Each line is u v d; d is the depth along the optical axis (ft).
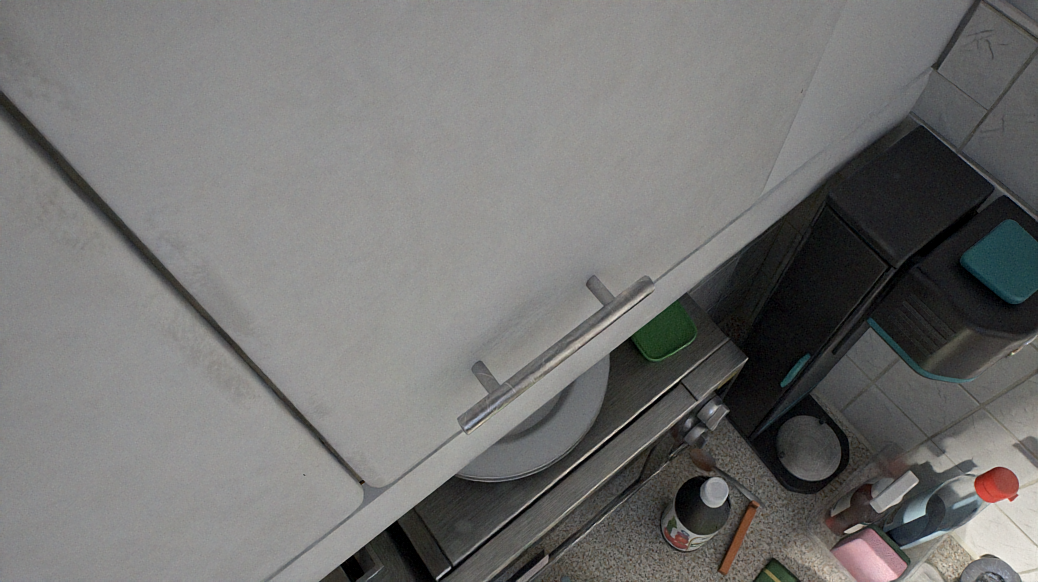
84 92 0.440
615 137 0.925
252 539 1.083
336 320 0.804
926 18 1.461
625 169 1.011
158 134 0.493
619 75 0.825
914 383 2.463
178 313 0.642
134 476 0.765
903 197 1.707
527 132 0.785
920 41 1.547
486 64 0.662
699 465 2.875
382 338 0.902
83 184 0.541
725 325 3.147
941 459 2.568
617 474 2.135
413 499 1.466
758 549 2.746
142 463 0.757
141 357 0.640
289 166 0.593
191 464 0.821
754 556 2.736
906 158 1.755
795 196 1.729
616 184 1.027
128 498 0.787
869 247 1.706
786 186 1.640
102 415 0.662
